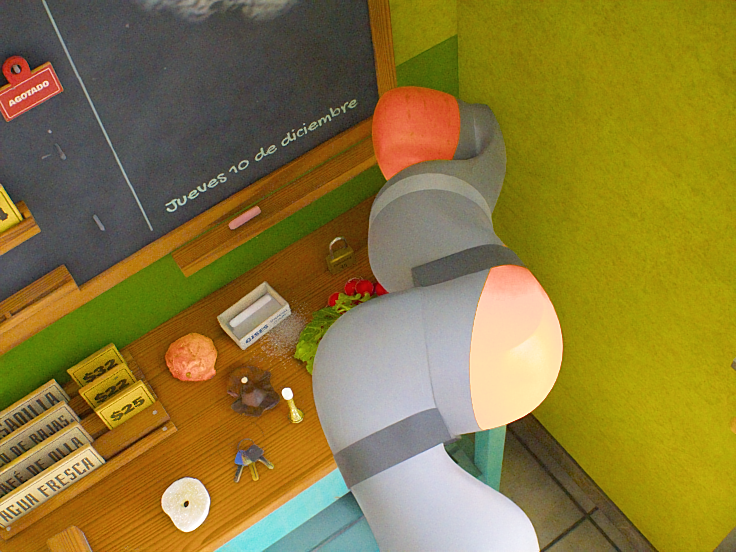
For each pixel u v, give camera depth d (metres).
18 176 0.986
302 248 1.434
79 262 1.145
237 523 1.172
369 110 1.295
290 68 1.138
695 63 0.915
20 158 0.970
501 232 1.602
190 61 1.029
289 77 1.148
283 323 1.353
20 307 1.101
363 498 0.709
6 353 1.208
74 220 1.089
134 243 1.186
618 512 1.835
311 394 1.277
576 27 1.066
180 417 1.275
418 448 0.693
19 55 0.878
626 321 1.375
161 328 1.371
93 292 1.188
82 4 0.883
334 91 1.220
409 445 0.694
